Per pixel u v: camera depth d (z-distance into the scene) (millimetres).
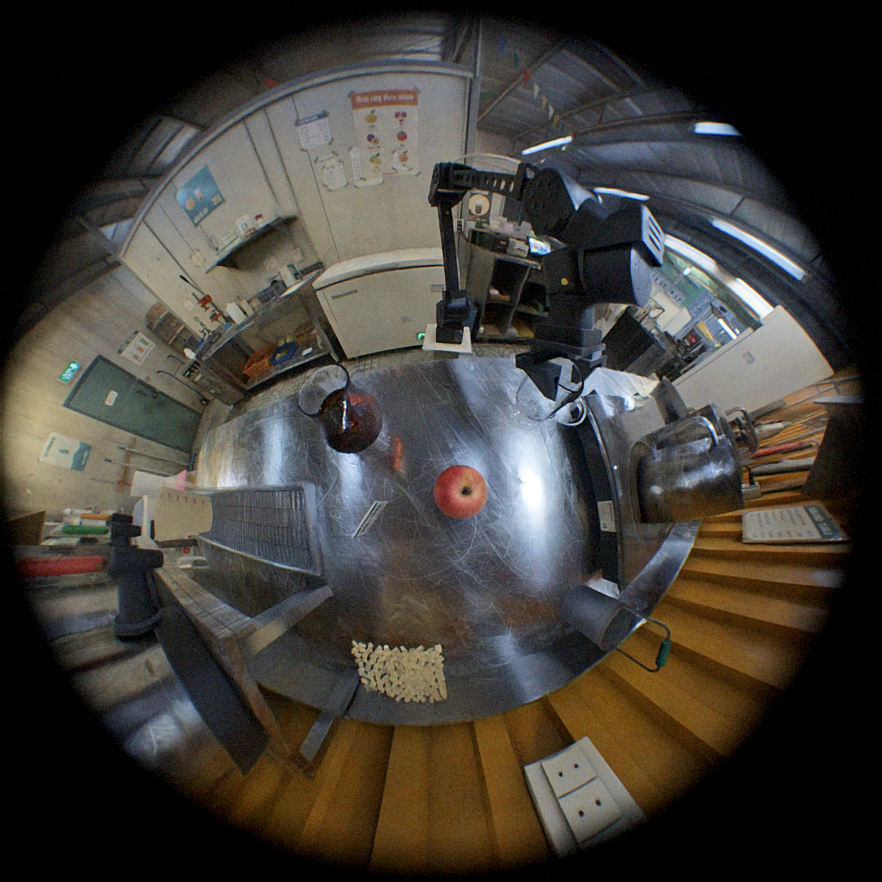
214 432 285
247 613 125
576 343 107
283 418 290
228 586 139
